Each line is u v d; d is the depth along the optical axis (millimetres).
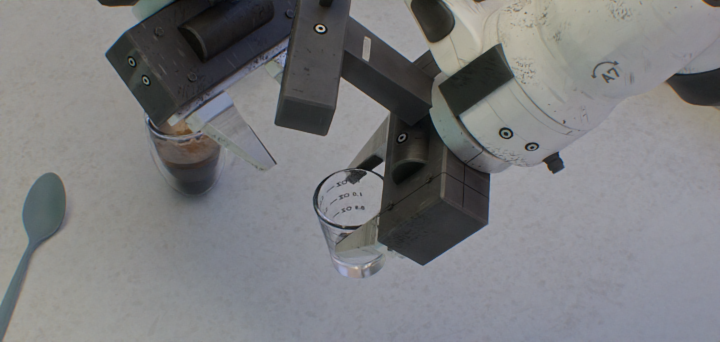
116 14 1317
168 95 844
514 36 739
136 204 1154
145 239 1128
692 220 1119
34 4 1334
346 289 1087
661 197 1137
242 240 1124
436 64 846
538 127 750
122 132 1211
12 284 1092
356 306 1075
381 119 1209
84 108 1233
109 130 1213
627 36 693
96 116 1225
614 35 696
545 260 1098
